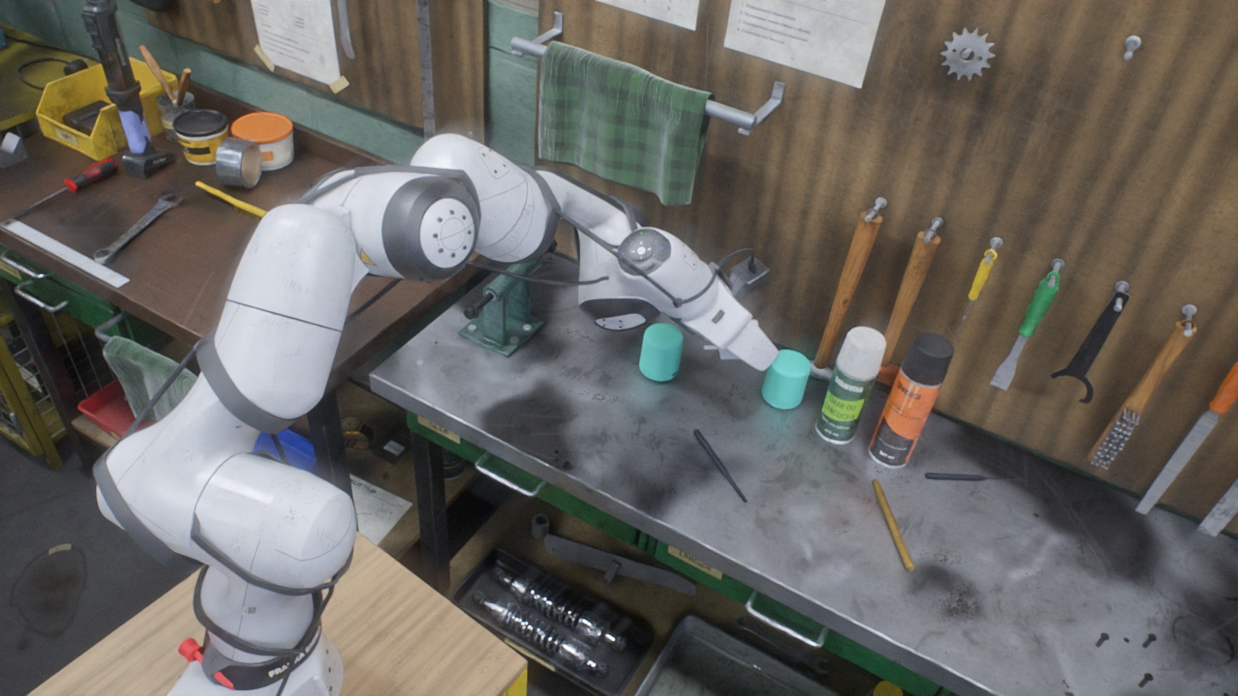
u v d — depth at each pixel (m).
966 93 1.199
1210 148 1.090
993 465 1.444
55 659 1.965
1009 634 1.214
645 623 1.921
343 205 0.924
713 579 1.371
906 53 1.209
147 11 1.972
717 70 1.363
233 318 0.849
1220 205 1.119
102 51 1.655
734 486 1.360
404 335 2.185
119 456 0.862
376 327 1.553
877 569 1.275
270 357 0.842
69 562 2.144
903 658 1.200
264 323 0.841
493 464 1.503
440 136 1.003
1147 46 1.065
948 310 1.388
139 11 2.015
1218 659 1.212
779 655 1.891
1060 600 1.262
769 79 1.328
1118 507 1.399
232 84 1.991
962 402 1.466
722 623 1.936
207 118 1.877
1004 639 1.208
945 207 1.300
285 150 1.883
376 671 1.128
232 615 0.910
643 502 1.330
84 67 2.025
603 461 1.383
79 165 1.847
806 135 1.348
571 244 1.713
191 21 1.916
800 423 1.479
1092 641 1.217
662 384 1.521
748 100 1.364
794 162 1.382
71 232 1.680
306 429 2.247
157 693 1.084
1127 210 1.177
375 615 1.185
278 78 1.903
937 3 1.156
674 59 1.389
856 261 1.359
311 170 1.904
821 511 1.345
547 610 1.880
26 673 1.937
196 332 1.507
